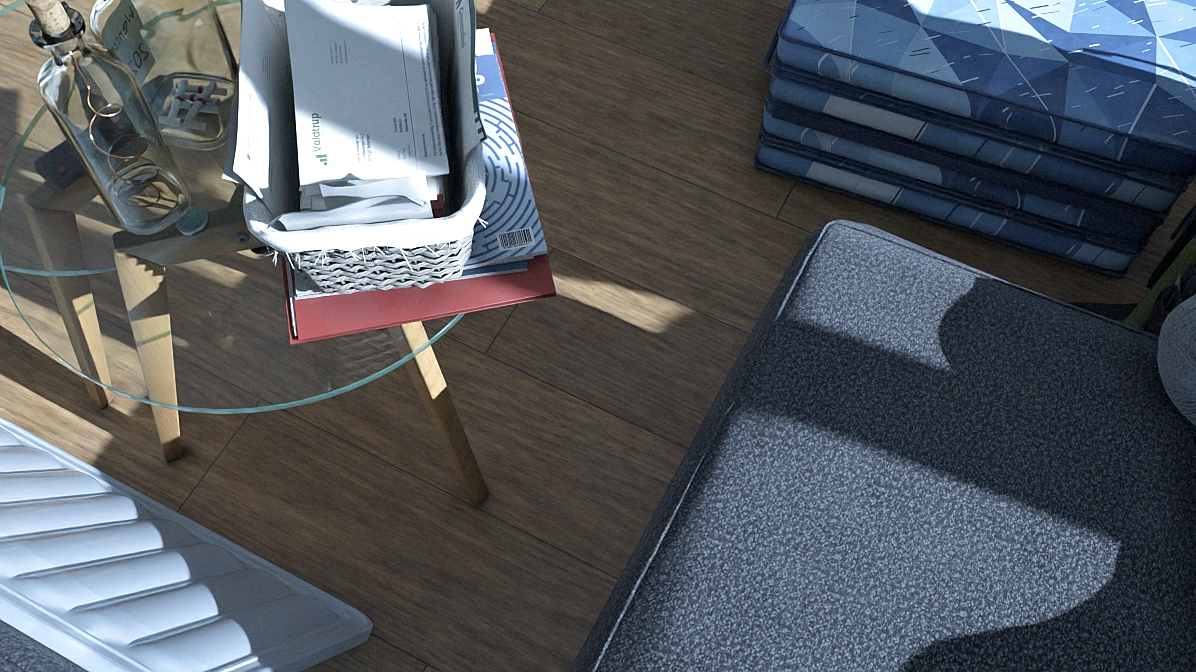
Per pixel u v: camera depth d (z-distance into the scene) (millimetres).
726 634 960
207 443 1503
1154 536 1003
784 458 1047
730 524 1014
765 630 960
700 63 1837
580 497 1472
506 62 1834
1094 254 1614
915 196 1651
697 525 1017
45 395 1535
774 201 1705
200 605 1188
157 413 1383
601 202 1700
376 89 1005
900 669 940
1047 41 1498
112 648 1024
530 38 1859
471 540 1442
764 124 1653
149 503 1441
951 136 1529
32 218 1255
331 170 957
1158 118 1437
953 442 1046
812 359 1097
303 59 1007
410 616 1394
